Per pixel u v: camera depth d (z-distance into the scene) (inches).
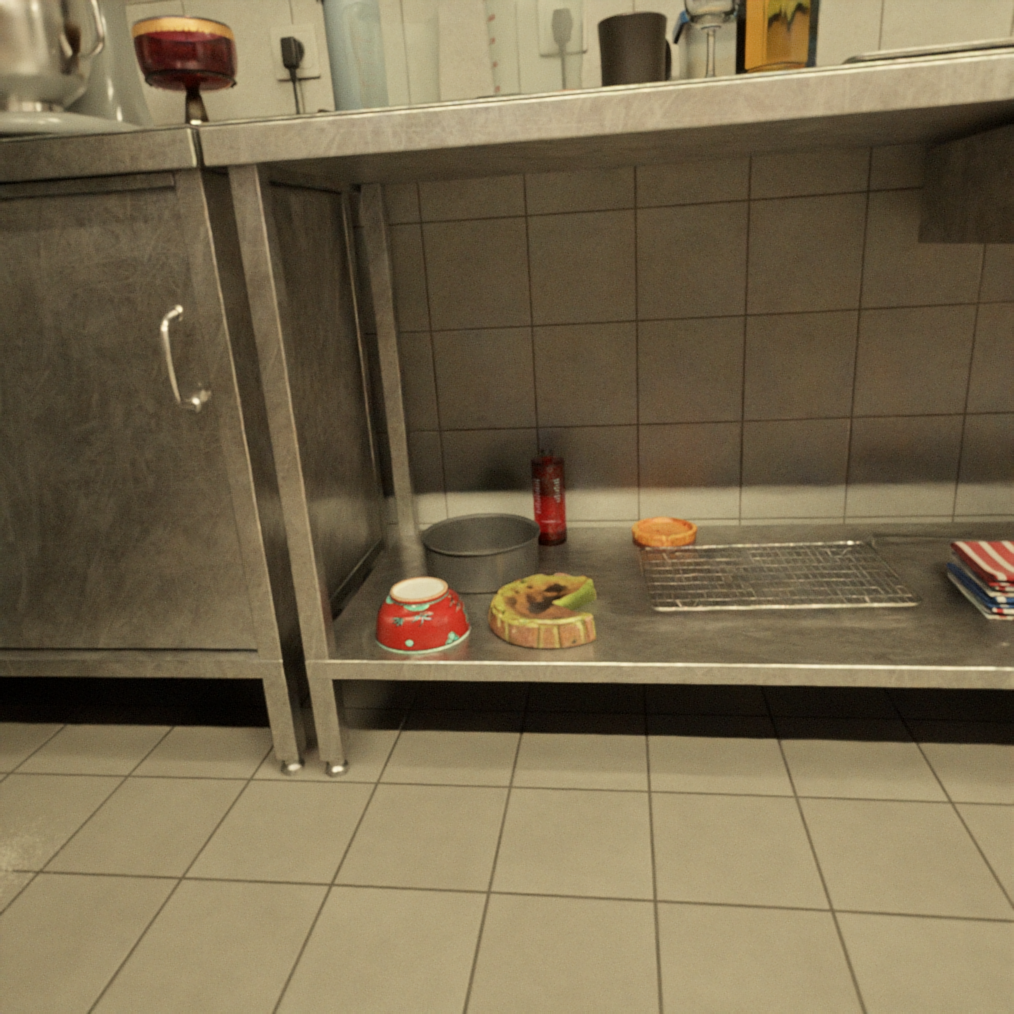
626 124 33.90
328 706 46.45
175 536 45.40
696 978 33.71
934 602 47.90
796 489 62.55
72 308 41.95
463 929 36.81
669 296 59.27
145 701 57.91
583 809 44.05
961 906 36.47
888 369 58.94
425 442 65.18
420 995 33.71
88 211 40.26
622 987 33.50
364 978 34.67
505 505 66.00
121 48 46.04
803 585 51.24
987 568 46.39
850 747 47.91
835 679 41.84
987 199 43.55
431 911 37.92
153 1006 34.05
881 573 52.30
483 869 40.26
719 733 49.99
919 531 58.97
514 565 53.10
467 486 65.90
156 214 39.87
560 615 46.56
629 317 60.10
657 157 51.59
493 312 61.25
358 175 51.05
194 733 53.55
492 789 46.13
